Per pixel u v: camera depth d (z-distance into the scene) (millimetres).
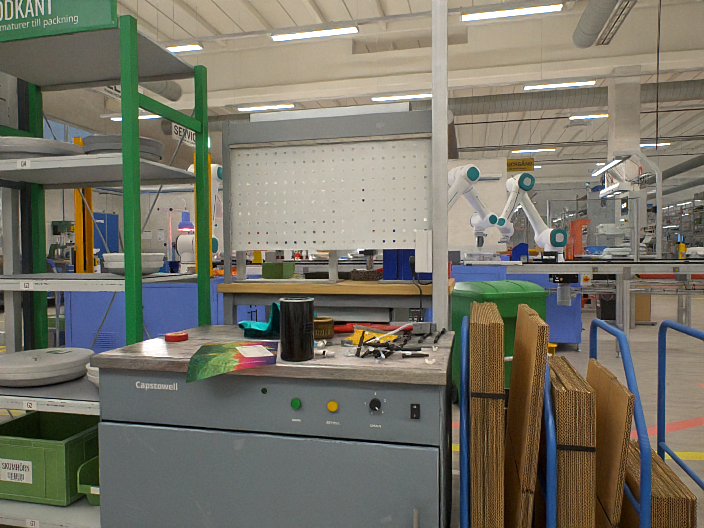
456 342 3358
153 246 12838
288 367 1185
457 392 3368
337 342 1476
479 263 4128
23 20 1573
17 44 1669
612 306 7126
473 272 4102
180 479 1262
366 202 1886
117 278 1578
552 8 6217
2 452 1741
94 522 1600
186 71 1928
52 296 9923
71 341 4329
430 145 1827
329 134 1883
